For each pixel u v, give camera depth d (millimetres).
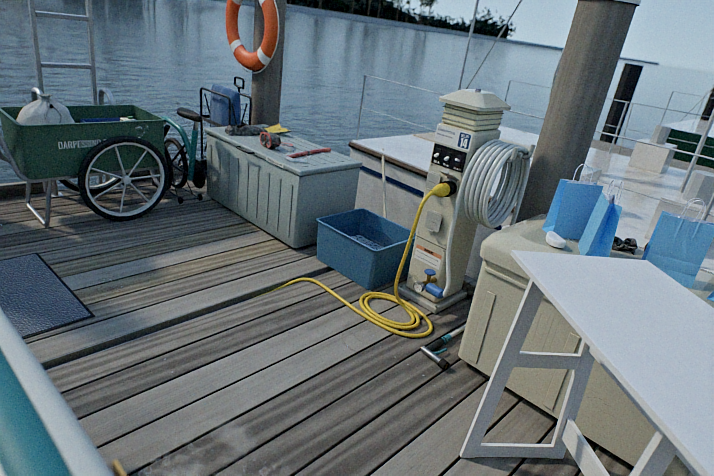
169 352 1856
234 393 1694
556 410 1732
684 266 1544
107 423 1508
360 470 1473
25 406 519
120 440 1457
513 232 1812
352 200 2944
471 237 2362
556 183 2189
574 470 1582
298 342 2005
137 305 2092
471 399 1827
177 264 2468
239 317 2109
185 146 3069
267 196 2812
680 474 1484
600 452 1668
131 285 2227
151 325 1980
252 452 1481
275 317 2146
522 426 1734
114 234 2663
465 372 1971
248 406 1648
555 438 1575
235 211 3101
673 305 1107
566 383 1683
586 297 1086
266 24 3206
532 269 1184
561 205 1765
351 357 1962
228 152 3012
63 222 2712
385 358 1985
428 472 1498
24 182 2964
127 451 1425
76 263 2337
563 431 1558
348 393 1784
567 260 1264
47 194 2551
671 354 917
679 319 1049
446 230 2219
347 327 2150
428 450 1577
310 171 2595
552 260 1251
